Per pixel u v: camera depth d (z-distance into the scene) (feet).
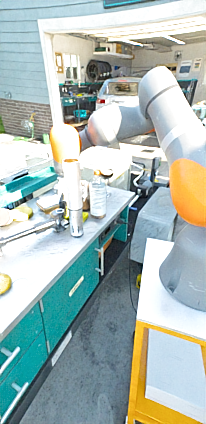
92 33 18.686
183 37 28.510
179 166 2.054
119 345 4.620
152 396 3.323
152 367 3.389
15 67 17.569
